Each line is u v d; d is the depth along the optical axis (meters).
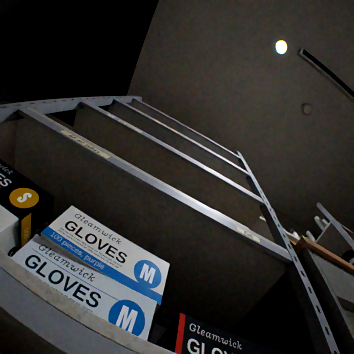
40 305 0.161
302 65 1.755
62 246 0.280
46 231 0.284
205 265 0.547
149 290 0.298
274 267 0.517
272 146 2.078
